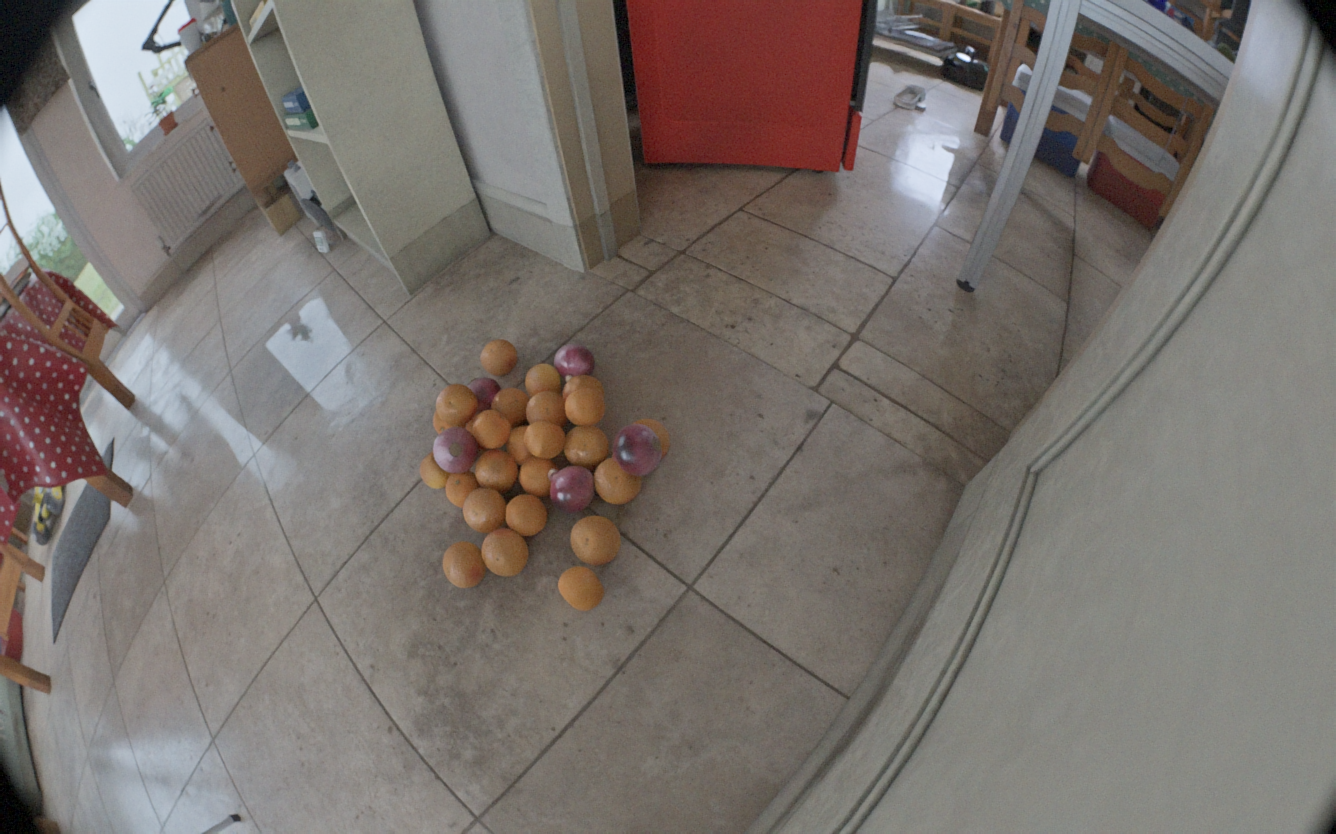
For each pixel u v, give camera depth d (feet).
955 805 0.586
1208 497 0.395
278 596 1.960
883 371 2.547
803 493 2.196
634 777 1.575
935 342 2.653
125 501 2.262
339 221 3.539
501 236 3.448
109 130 1.939
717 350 2.668
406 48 1.900
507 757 1.612
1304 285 0.200
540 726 1.691
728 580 2.004
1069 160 4.039
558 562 2.077
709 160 3.703
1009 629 0.896
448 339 2.865
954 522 1.933
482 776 1.558
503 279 3.140
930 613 1.468
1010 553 1.160
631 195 2.975
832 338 2.687
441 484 2.181
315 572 2.046
